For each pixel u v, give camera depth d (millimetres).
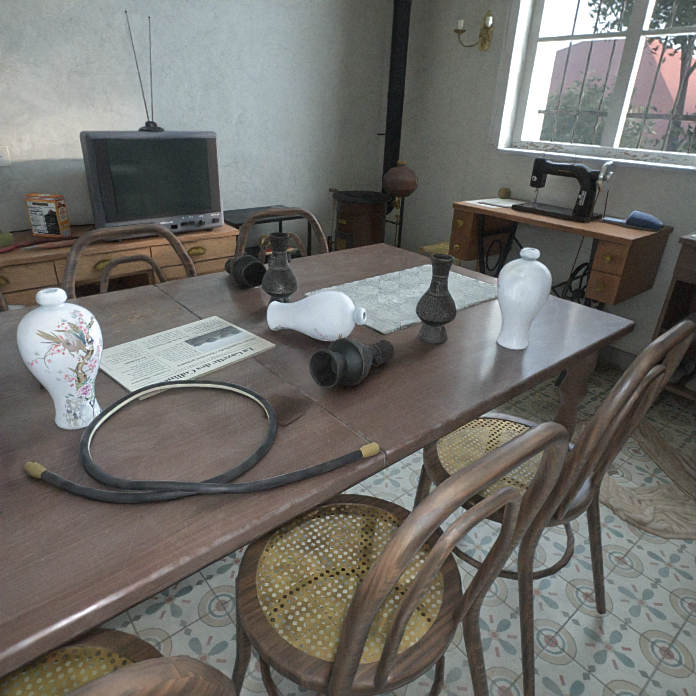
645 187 2324
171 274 2391
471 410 835
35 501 605
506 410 2242
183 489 606
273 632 780
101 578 512
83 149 2040
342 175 3435
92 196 2113
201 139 2256
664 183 2260
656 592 1409
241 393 843
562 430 595
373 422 785
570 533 1229
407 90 3233
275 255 1128
